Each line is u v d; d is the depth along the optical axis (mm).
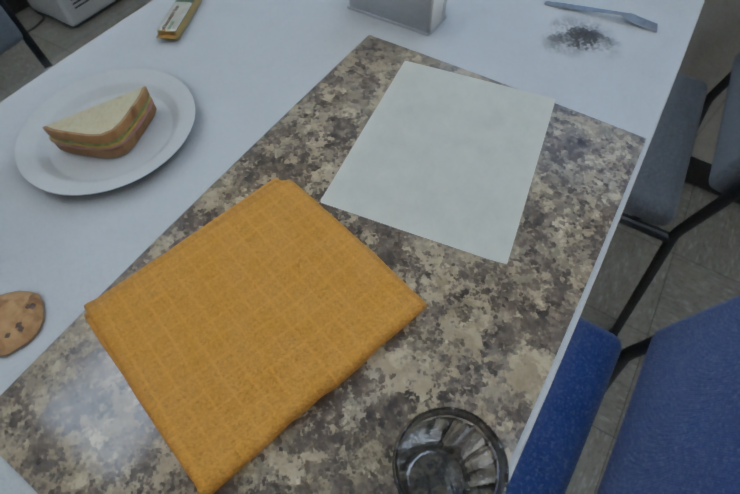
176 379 404
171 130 592
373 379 416
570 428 641
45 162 560
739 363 437
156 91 626
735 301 500
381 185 534
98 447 387
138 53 685
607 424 1090
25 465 379
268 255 469
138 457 383
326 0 751
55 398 409
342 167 550
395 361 424
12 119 614
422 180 537
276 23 718
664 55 665
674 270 1310
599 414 1103
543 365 419
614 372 780
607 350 700
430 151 562
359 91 623
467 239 493
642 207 858
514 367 419
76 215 524
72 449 386
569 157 554
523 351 427
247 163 557
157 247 495
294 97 624
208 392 396
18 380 418
